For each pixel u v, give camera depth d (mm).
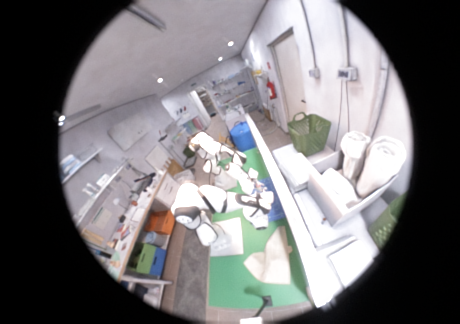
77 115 846
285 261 543
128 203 1566
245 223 870
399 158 231
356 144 427
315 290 154
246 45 2681
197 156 3835
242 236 791
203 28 1115
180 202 417
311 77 934
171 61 1659
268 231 749
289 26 866
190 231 1705
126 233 1004
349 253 323
